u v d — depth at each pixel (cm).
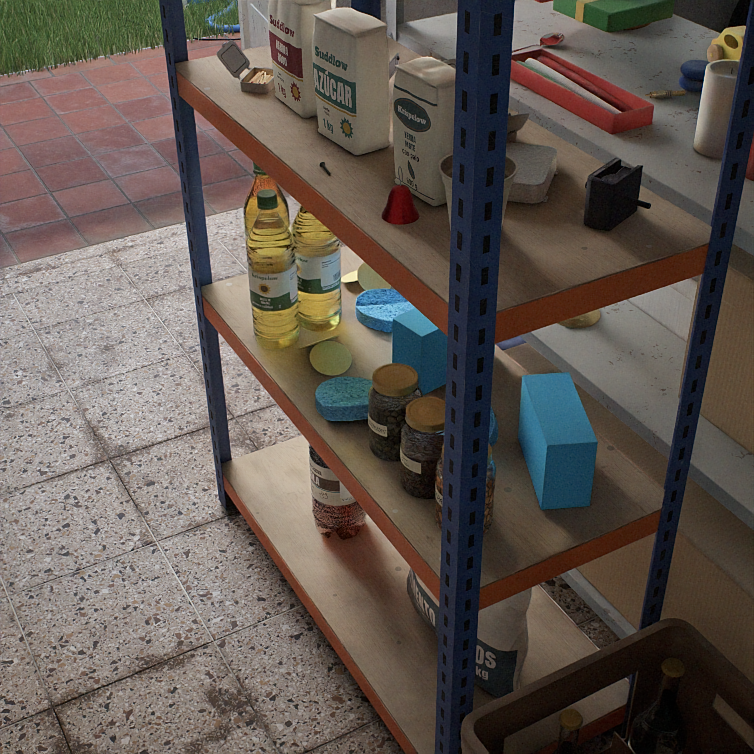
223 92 175.9
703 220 146.0
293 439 241.7
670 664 164.9
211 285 211.3
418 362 179.2
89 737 192.8
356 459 170.0
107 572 224.3
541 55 184.6
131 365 282.1
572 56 189.5
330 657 206.4
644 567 184.4
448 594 148.0
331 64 152.5
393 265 134.4
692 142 161.2
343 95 152.9
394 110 142.7
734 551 169.7
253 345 195.0
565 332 190.8
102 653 207.6
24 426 262.6
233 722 195.0
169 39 181.4
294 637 210.3
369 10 199.6
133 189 361.5
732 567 167.0
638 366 182.6
